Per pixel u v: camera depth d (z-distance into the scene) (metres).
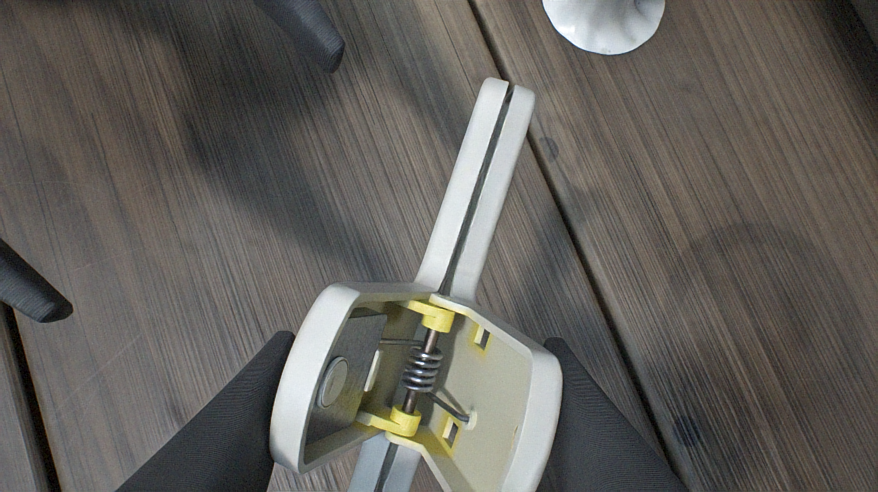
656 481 0.089
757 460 0.308
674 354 0.316
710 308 0.322
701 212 0.333
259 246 0.313
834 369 0.320
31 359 0.296
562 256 0.323
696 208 0.333
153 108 0.324
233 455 0.094
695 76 0.349
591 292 0.321
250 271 0.310
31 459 0.287
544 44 0.347
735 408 0.313
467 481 0.122
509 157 0.148
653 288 0.322
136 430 0.292
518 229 0.324
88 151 0.317
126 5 0.335
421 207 0.323
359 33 0.341
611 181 0.333
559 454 0.108
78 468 0.287
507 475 0.101
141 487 0.086
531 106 0.149
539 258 0.322
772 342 0.321
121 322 0.301
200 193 0.317
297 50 0.336
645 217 0.330
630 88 0.345
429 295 0.136
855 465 0.311
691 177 0.336
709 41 0.354
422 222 0.322
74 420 0.291
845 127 0.349
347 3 0.344
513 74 0.342
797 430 0.313
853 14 0.364
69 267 0.305
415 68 0.339
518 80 0.341
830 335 0.324
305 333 0.103
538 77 0.342
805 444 0.311
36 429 0.293
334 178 0.323
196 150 0.321
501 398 0.119
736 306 0.323
